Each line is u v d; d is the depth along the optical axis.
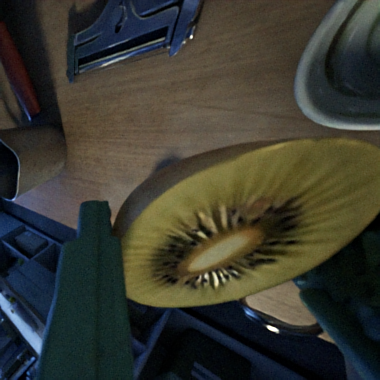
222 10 0.115
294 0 0.098
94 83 0.192
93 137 0.225
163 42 0.135
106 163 0.231
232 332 1.035
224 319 1.037
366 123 0.091
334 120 0.097
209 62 0.129
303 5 0.097
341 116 0.096
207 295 0.053
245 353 0.954
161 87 0.155
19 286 1.440
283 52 0.108
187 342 1.061
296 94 0.101
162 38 0.135
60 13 0.181
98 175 0.249
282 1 0.100
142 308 1.259
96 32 0.163
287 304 0.170
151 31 0.137
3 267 2.317
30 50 0.225
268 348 0.942
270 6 0.103
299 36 0.102
